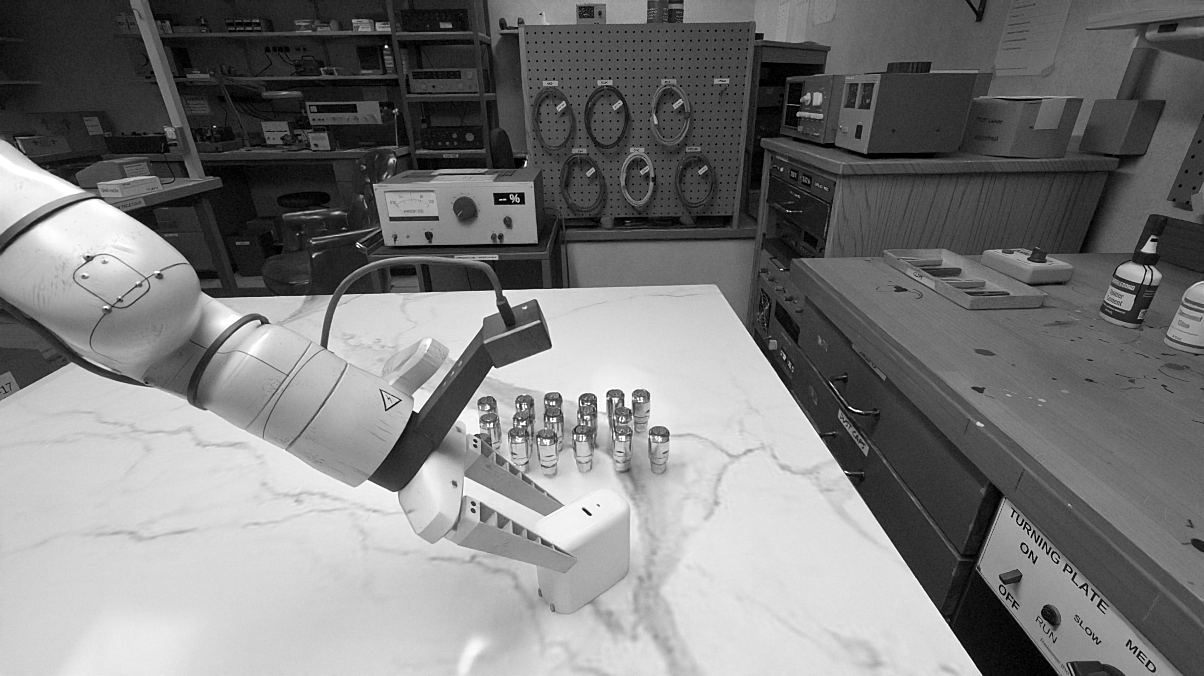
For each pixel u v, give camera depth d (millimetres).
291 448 347
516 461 635
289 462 676
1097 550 402
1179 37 767
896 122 1063
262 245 3820
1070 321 754
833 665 431
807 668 429
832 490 616
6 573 524
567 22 3744
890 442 749
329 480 643
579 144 1797
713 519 577
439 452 399
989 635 660
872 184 1090
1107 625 408
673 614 474
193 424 756
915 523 691
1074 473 462
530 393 821
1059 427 523
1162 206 1039
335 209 2706
